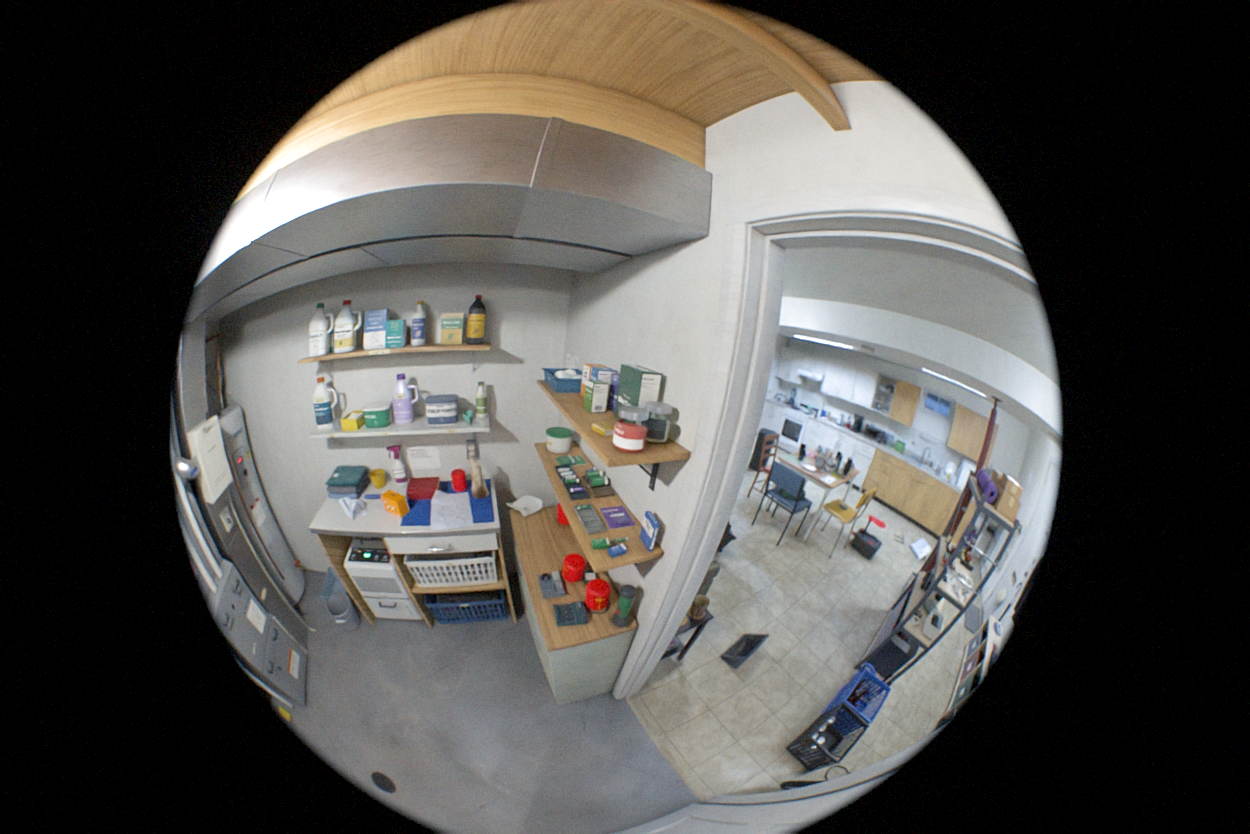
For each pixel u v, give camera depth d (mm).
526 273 1296
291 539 988
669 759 660
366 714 418
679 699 1063
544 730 805
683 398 641
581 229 566
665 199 436
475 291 1223
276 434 829
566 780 505
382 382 1155
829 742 448
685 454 615
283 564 742
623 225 522
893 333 1271
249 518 499
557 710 949
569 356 1448
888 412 3529
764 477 4056
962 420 1910
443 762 392
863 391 3799
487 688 981
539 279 1337
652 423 626
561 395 976
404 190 253
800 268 1311
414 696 732
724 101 269
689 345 610
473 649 1212
